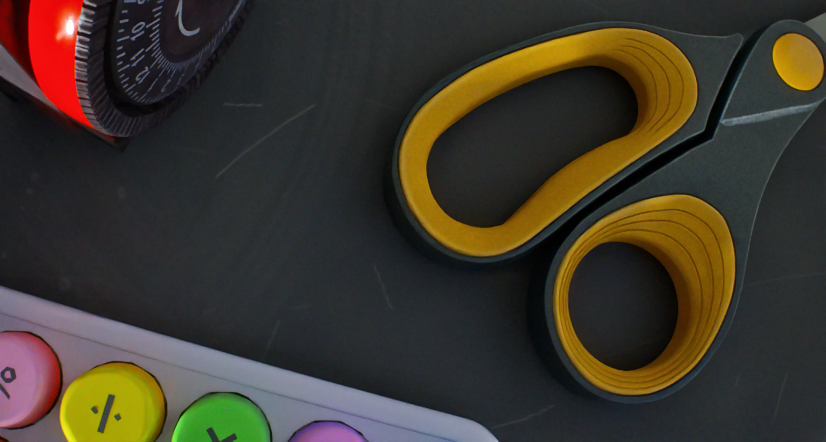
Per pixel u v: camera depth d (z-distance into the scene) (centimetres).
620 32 17.1
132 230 15.7
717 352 17.2
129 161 15.9
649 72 17.2
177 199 15.9
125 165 15.9
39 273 15.2
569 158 17.6
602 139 17.8
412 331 16.2
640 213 16.3
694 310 16.3
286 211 16.3
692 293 16.4
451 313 16.4
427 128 15.9
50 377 13.2
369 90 17.1
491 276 16.7
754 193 16.9
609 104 18.0
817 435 17.3
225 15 14.8
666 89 17.1
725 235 16.5
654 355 17.0
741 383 17.2
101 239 15.5
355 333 16.0
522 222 15.9
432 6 17.7
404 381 16.0
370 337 16.0
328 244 16.3
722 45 17.6
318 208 16.4
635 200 16.3
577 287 17.0
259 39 16.9
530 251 16.1
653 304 17.2
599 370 15.5
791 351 17.6
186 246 15.8
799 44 17.8
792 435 17.2
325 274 16.1
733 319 17.5
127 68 12.1
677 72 17.2
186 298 15.6
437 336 16.3
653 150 16.6
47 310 13.9
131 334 14.1
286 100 16.7
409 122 16.2
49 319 13.9
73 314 14.0
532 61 16.6
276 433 14.2
